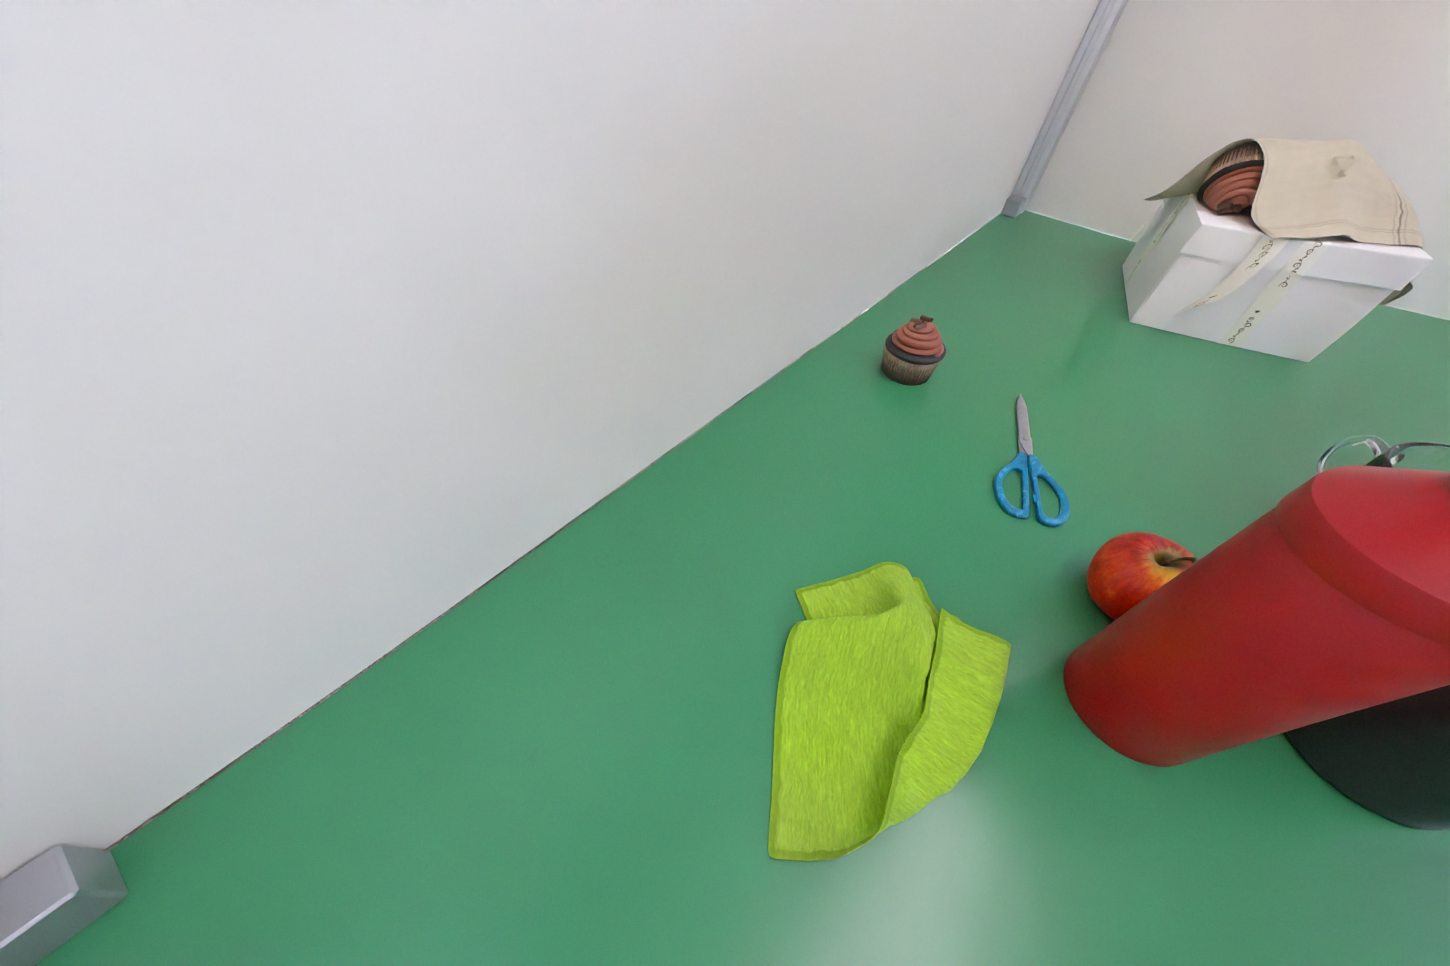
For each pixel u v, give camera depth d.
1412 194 0.716
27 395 0.161
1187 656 0.260
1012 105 0.699
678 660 0.334
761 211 0.387
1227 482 0.495
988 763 0.307
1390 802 0.298
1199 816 0.299
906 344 0.531
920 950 0.249
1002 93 0.648
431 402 0.257
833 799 0.287
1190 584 0.262
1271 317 0.638
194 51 0.152
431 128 0.200
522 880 0.254
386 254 0.209
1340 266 0.588
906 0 0.396
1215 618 0.245
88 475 0.179
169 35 0.148
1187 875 0.280
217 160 0.164
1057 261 0.818
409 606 0.316
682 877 0.259
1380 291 0.592
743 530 0.409
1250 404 0.587
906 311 0.670
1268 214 0.598
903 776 0.279
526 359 0.289
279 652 0.265
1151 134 0.818
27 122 0.139
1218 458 0.518
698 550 0.393
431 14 0.185
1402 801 0.293
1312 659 0.219
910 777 0.282
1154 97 0.797
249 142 0.167
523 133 0.227
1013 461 0.483
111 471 0.182
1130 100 0.812
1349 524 0.202
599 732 0.301
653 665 0.331
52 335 0.159
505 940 0.240
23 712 0.202
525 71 0.216
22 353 0.157
